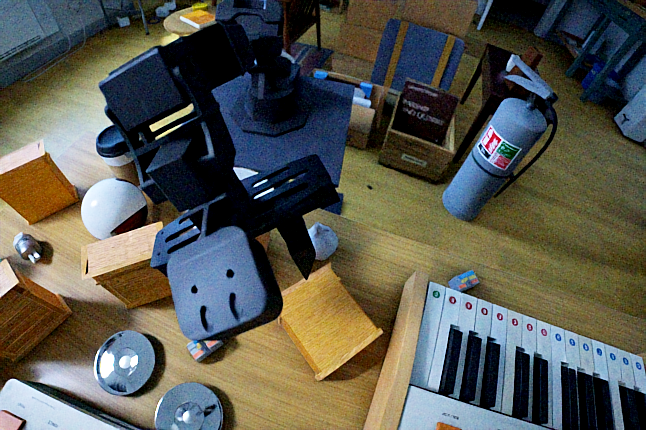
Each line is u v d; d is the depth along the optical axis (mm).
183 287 136
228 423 291
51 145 1472
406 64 1785
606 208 1624
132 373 297
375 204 1436
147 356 311
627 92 2541
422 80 1817
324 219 463
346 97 869
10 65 1766
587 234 1473
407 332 312
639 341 379
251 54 224
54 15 1926
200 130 177
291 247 232
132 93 146
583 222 1525
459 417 260
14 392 238
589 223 1526
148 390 299
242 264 135
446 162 1421
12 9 1574
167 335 339
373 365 345
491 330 333
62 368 296
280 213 200
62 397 260
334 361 310
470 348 312
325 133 762
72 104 1700
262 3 395
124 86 144
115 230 352
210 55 196
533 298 413
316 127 772
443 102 1548
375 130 1761
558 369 307
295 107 801
